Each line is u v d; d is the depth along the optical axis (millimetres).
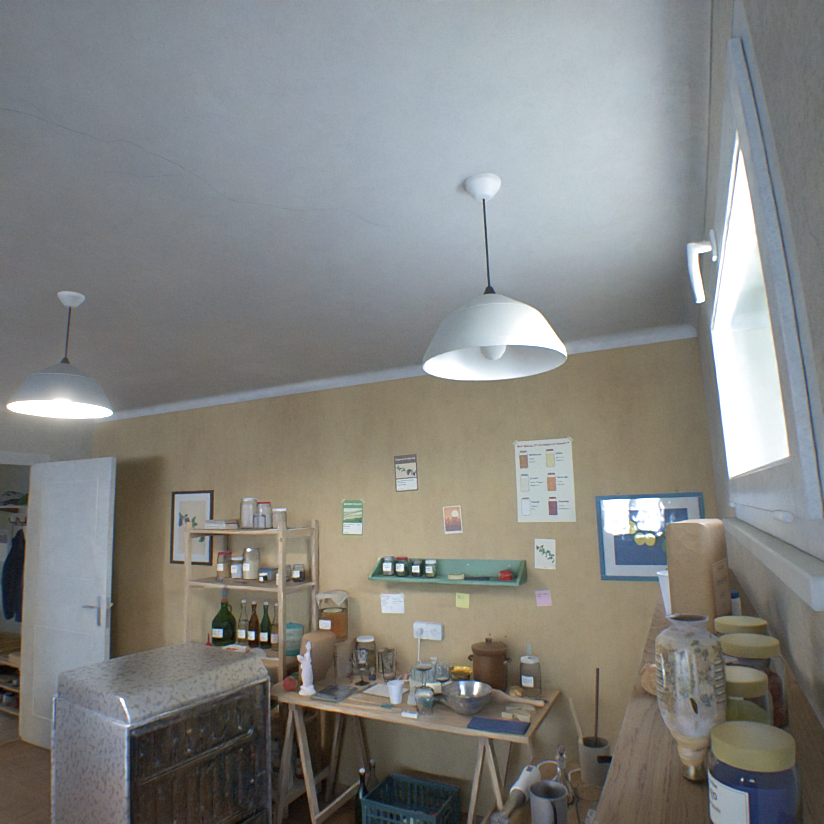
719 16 745
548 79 1028
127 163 1238
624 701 2479
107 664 2467
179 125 1121
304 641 2778
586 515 2677
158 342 2622
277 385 3639
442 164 1298
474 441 2997
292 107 1086
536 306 2293
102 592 3548
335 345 2777
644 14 876
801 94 431
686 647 446
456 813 2591
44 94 1003
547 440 2815
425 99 1077
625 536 2576
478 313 1193
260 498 3629
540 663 2677
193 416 4028
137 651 3986
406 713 2347
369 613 3146
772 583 928
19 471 5052
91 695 2131
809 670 655
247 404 3795
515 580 2697
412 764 2902
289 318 2352
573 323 2529
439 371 1414
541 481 2800
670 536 908
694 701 437
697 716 434
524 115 1130
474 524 2933
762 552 756
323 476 3421
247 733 2455
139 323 2341
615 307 2325
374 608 3136
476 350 1448
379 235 1643
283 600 3021
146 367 3079
